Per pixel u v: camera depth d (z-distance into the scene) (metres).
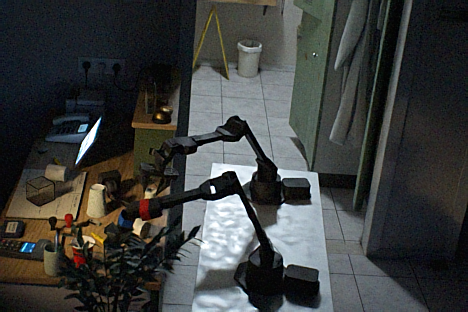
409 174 4.135
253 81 6.552
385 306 3.944
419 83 3.914
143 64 3.831
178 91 3.575
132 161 3.473
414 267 4.279
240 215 3.237
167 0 3.698
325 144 4.876
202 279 2.820
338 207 4.793
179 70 3.812
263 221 3.210
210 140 3.049
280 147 5.472
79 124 3.648
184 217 4.539
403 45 3.828
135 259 2.429
